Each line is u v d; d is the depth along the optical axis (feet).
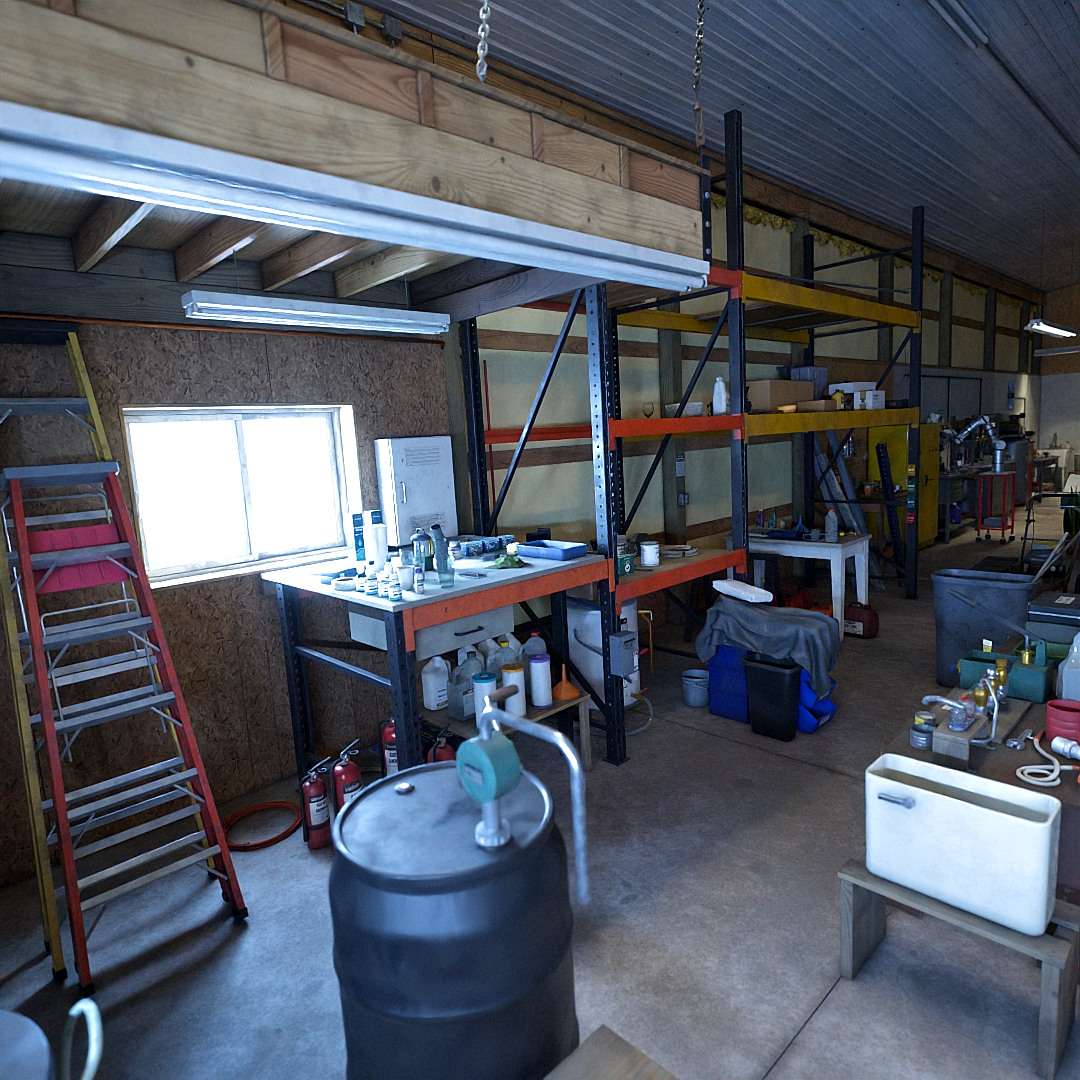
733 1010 7.011
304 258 10.470
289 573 11.827
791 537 19.075
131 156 4.482
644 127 18.108
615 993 7.313
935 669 16.040
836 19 15.438
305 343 12.335
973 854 6.389
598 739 13.428
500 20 13.611
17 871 9.919
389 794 5.856
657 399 20.181
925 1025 6.705
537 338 16.789
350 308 10.216
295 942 8.363
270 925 8.691
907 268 32.543
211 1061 6.784
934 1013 6.834
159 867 10.075
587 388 18.127
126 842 10.792
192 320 10.922
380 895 4.806
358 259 11.753
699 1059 6.489
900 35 16.412
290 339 12.145
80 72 4.285
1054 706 8.277
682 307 20.728
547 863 5.175
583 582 11.461
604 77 15.965
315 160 5.337
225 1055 6.843
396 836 5.219
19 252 9.390
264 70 5.068
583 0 13.491
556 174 7.065
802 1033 6.699
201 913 9.000
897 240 30.001
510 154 6.640
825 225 25.429
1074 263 41.836
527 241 6.955
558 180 7.089
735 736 13.200
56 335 9.555
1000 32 17.060
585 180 7.356
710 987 7.316
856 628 18.633
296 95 5.205
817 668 12.716
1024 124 22.134
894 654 17.218
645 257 8.026
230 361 11.480
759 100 18.084
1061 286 47.674
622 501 17.283
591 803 11.112
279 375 12.052
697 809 10.750
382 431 13.503
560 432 15.767
